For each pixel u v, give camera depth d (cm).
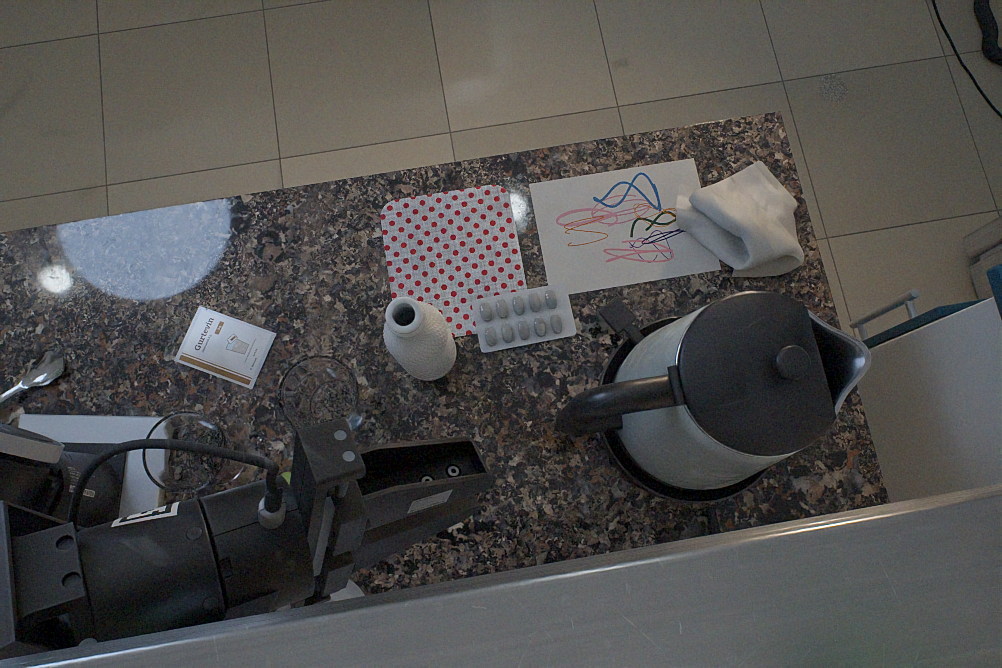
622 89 176.7
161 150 173.4
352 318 75.5
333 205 78.3
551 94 176.5
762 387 51.3
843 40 179.6
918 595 20.1
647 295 76.0
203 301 75.9
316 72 177.9
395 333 53.6
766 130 80.1
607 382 72.0
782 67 178.0
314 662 19.7
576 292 76.0
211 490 71.7
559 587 20.2
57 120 175.1
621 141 79.9
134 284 76.3
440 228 77.4
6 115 175.4
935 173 171.8
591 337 75.0
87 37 180.1
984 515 20.6
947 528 20.5
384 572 69.9
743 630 19.9
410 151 173.2
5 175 172.0
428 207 77.9
